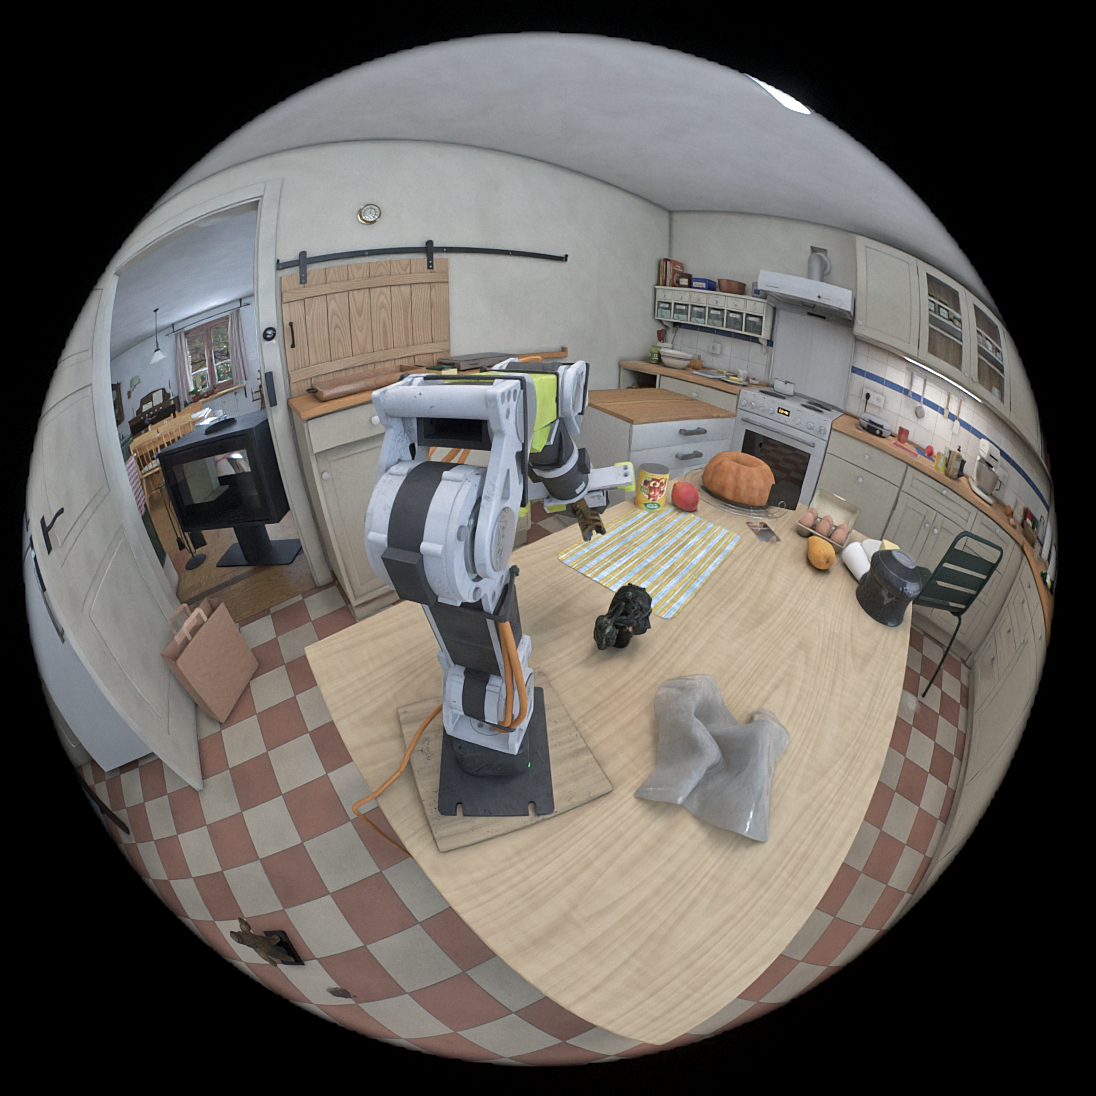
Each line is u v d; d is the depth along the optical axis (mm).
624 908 269
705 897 266
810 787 355
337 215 1053
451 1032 294
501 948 230
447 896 280
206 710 1071
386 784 375
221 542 2203
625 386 2730
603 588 711
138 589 927
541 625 632
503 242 1627
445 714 363
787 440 1895
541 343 2120
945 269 671
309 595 1796
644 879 297
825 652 551
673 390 2383
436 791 380
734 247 1986
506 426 196
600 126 933
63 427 342
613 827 356
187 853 555
